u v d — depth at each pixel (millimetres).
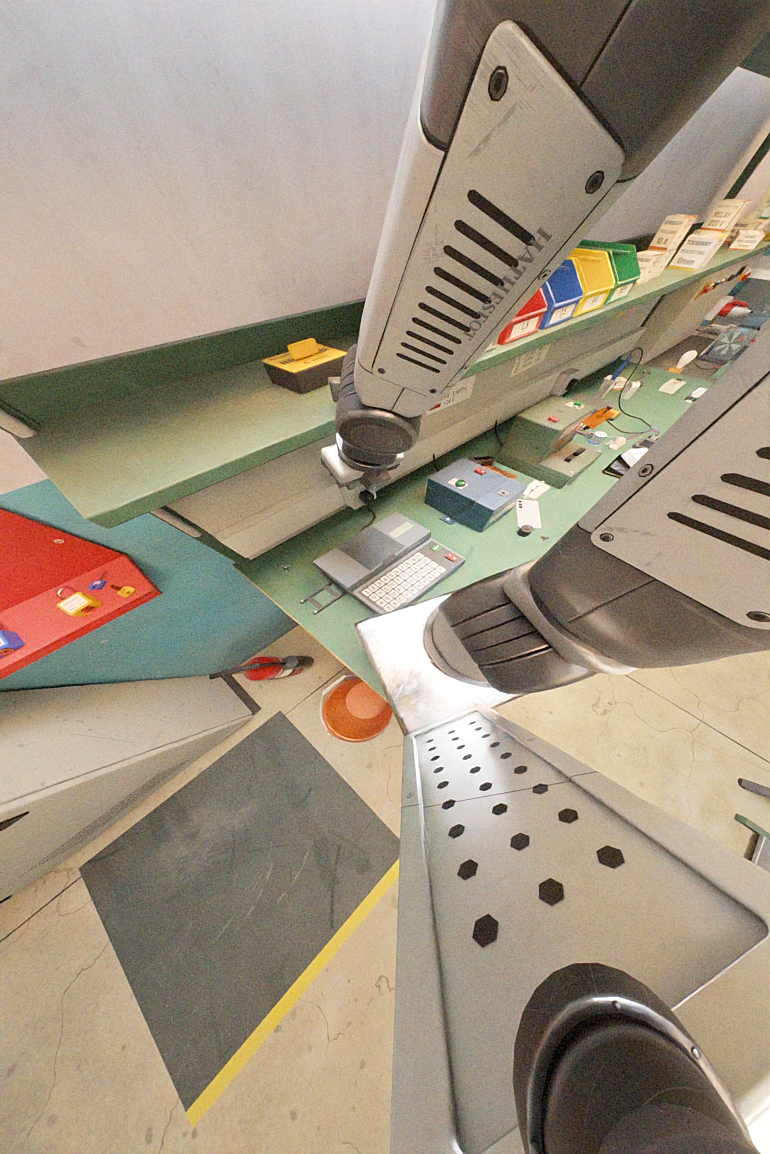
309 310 390
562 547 106
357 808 1033
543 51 52
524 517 781
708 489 60
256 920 882
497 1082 52
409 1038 60
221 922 879
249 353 373
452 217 78
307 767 1102
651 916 69
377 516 791
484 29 51
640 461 72
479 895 90
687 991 55
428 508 810
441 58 56
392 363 137
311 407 314
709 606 73
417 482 873
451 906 90
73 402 303
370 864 952
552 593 119
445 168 68
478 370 402
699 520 64
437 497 747
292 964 834
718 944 60
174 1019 780
